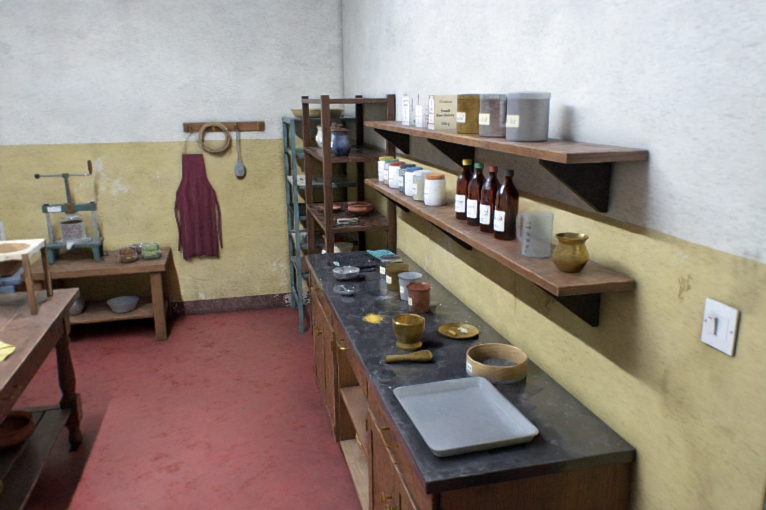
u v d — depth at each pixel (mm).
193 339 4578
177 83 4664
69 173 4637
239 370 4045
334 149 3592
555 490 1537
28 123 4496
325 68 4890
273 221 5080
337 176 5057
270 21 4714
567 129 1764
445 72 2689
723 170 1223
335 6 4799
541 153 1490
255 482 2865
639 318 1509
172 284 5009
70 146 4596
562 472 1528
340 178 4979
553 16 1797
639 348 1517
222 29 4649
